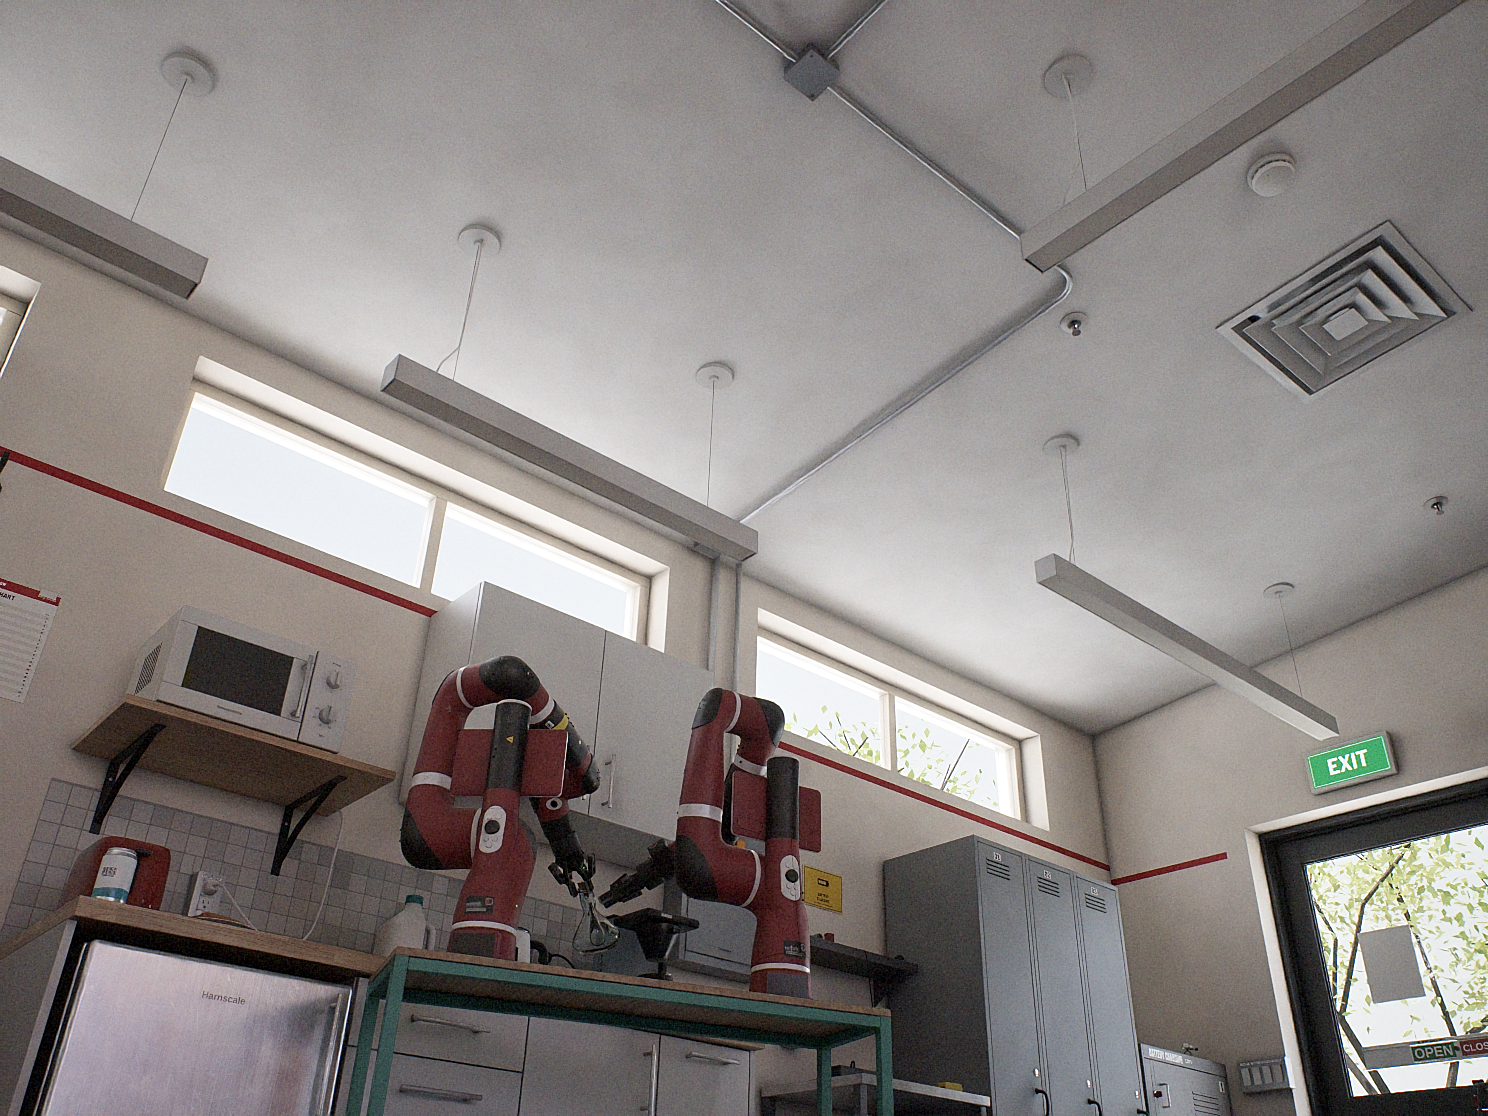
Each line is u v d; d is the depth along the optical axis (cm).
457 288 375.3
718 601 487.7
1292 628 549.7
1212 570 510.5
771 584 510.7
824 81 316.3
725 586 493.6
